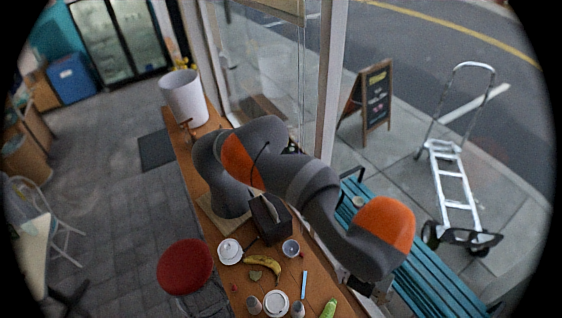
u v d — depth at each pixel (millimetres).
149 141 3295
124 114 3885
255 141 627
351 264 461
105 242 2217
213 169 1009
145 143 3270
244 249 1125
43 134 3343
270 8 806
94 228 2336
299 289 989
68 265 2044
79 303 1794
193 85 1637
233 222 1217
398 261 449
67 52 4269
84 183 2807
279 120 688
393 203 477
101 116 3916
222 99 2423
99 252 2141
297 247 1072
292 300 960
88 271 2005
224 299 1822
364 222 477
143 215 2427
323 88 808
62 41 4102
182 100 1650
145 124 3614
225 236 1172
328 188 519
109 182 2792
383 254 439
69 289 1877
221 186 1102
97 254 2127
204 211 1286
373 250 439
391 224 451
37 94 3912
